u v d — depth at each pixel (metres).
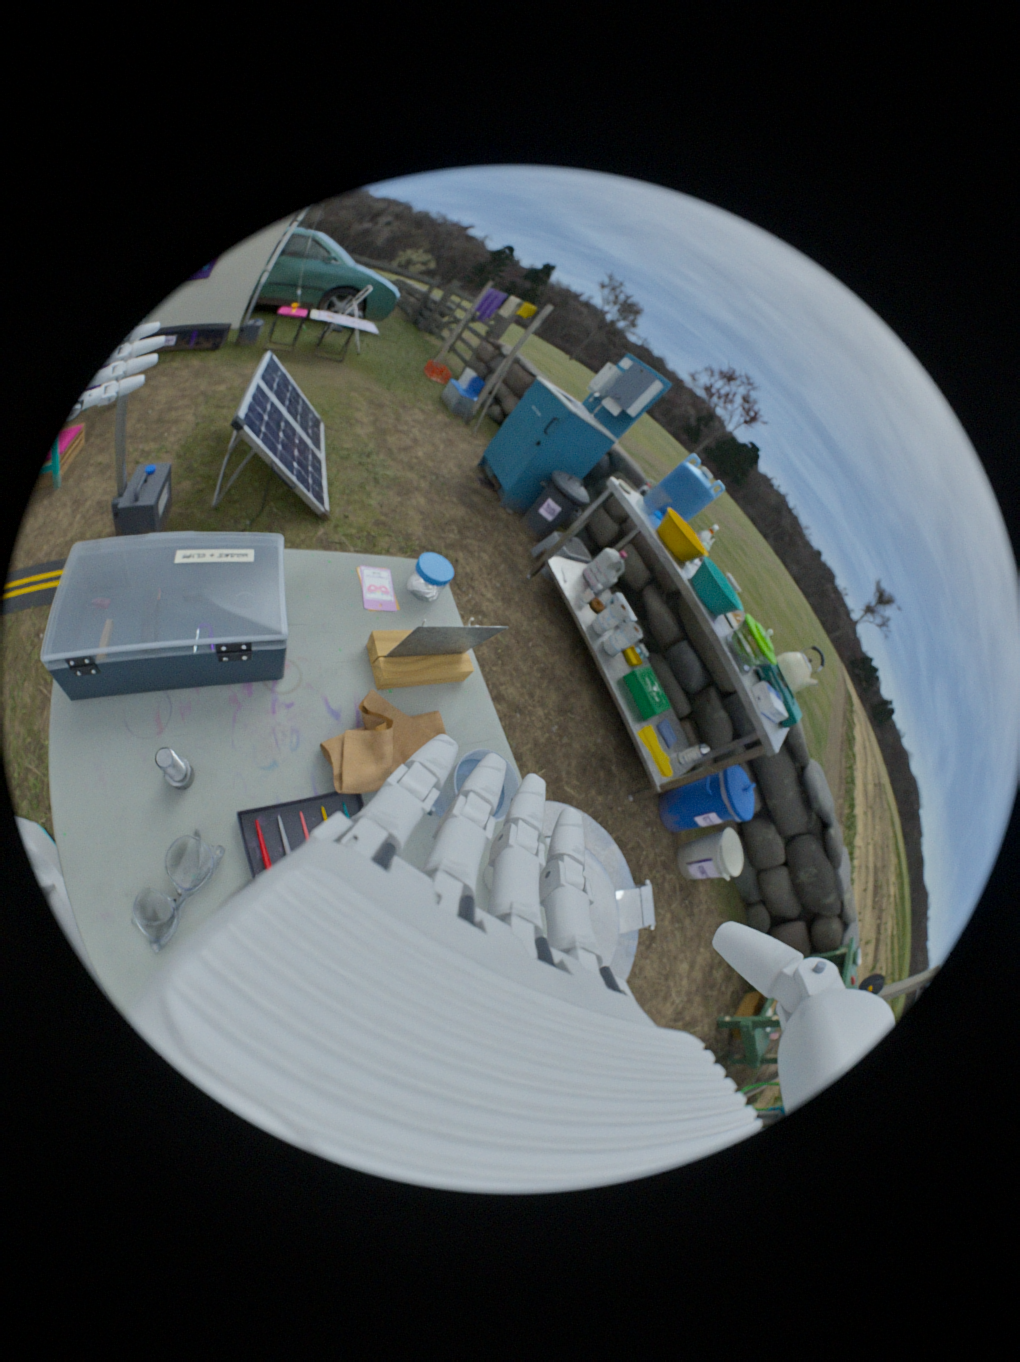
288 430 1.211
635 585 2.450
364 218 24.683
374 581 0.503
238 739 0.302
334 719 0.378
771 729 1.213
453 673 0.474
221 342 1.428
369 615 0.473
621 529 2.548
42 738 0.389
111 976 0.087
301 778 0.327
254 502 1.233
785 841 1.780
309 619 0.414
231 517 1.134
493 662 1.629
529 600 2.040
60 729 0.160
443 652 0.466
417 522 1.801
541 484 2.195
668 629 2.309
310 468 1.363
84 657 0.160
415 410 2.546
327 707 0.380
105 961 0.092
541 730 1.599
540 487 2.370
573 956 0.069
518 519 2.484
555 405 1.891
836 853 1.447
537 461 2.128
